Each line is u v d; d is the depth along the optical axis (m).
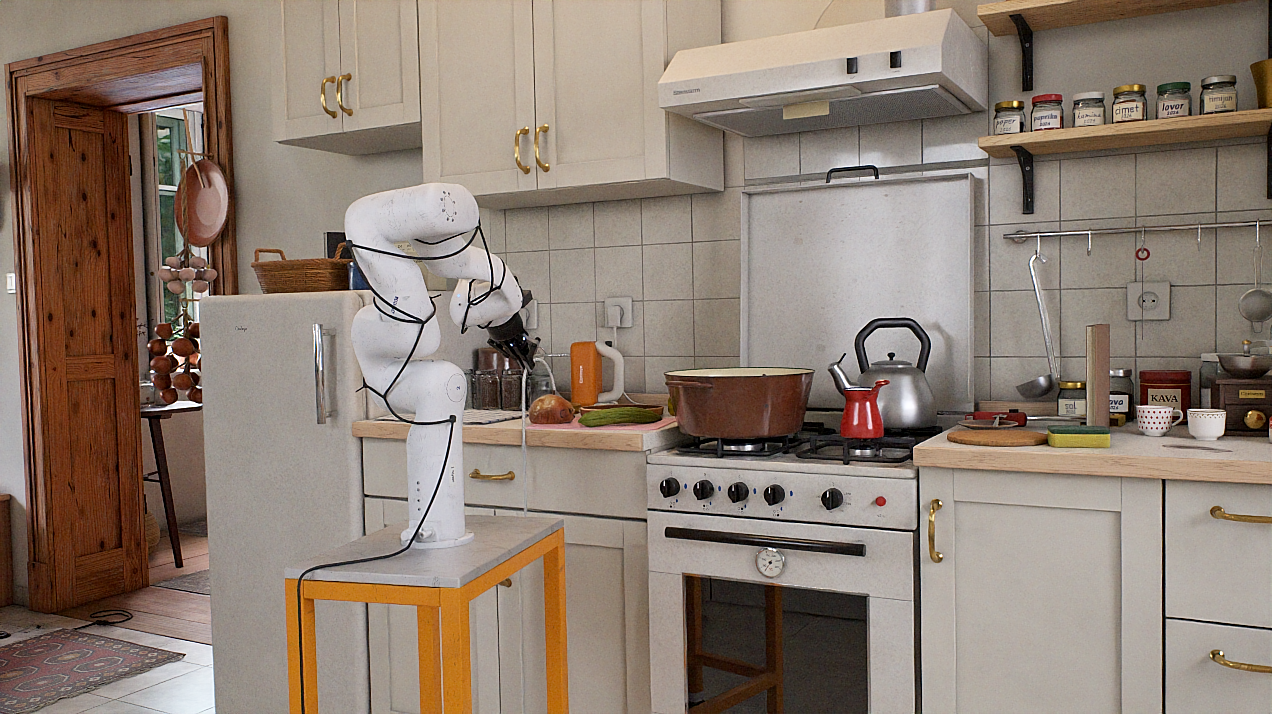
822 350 2.513
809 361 2.529
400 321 1.699
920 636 1.925
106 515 4.367
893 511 1.898
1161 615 1.709
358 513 2.547
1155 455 1.691
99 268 4.337
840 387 2.251
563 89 2.524
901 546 1.888
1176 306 2.196
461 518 1.792
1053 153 2.300
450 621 1.556
